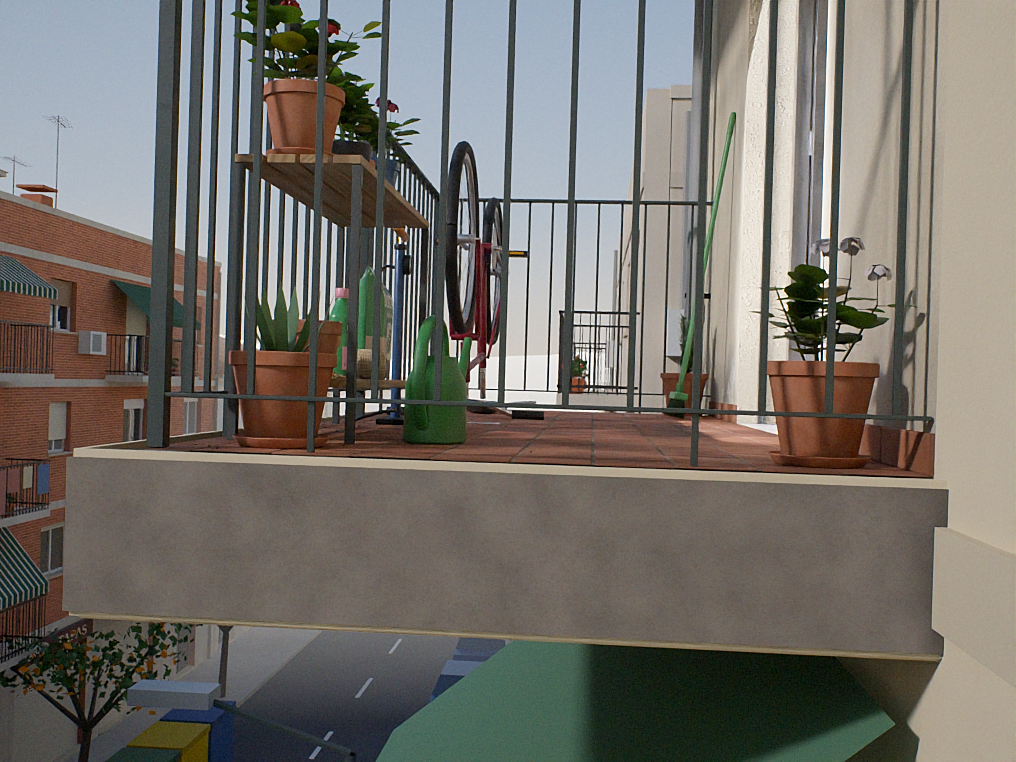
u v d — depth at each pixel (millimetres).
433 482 1683
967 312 1558
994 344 1449
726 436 2859
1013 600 1311
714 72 5129
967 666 1515
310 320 1786
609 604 1659
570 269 1749
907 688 1792
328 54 2154
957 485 1578
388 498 1689
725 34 4719
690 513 1648
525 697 3689
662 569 1652
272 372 1848
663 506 1652
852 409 1791
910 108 1874
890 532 1623
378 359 1776
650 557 1654
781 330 3964
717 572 1645
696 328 1731
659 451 2138
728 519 1643
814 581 1632
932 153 1743
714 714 2282
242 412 1900
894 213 1955
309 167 2100
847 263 2308
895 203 1951
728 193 4440
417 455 1803
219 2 2032
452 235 3188
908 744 1777
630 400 1740
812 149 3885
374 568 1690
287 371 1852
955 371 1602
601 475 1668
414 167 4191
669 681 2713
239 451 1785
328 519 1697
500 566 1673
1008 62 1430
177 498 1718
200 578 1715
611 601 1659
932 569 1617
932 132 1747
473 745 3579
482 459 1757
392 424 2947
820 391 1783
